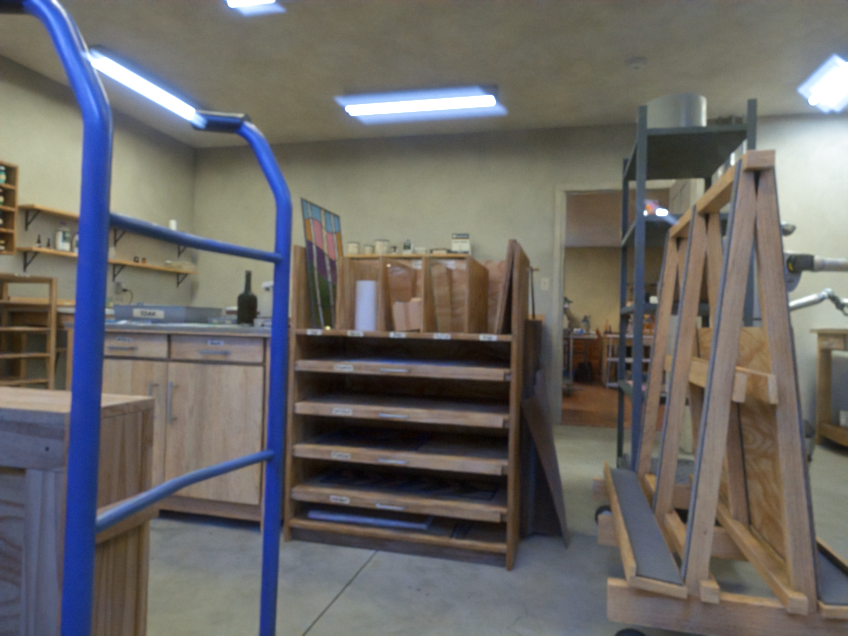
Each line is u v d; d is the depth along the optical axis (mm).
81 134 4593
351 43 3648
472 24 3379
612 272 11104
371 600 1724
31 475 800
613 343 8694
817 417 4370
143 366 2344
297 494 2140
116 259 4974
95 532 520
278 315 847
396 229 5417
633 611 1386
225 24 3455
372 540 2107
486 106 4630
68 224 4493
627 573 1392
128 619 912
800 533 1303
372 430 2495
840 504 2839
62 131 4422
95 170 511
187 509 2310
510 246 2011
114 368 2379
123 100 4712
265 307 3403
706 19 3257
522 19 3309
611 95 4346
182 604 1669
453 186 5291
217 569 1909
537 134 5114
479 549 1980
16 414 809
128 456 904
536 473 2268
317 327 2245
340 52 3773
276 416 845
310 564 1968
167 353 2327
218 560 1980
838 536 2384
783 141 4628
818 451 4125
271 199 5748
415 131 5275
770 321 1328
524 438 2231
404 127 5176
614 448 4037
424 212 5354
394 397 2428
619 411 3229
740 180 1351
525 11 3225
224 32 3552
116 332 2383
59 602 787
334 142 5594
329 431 2477
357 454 2085
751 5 3106
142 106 4835
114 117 4918
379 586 1817
